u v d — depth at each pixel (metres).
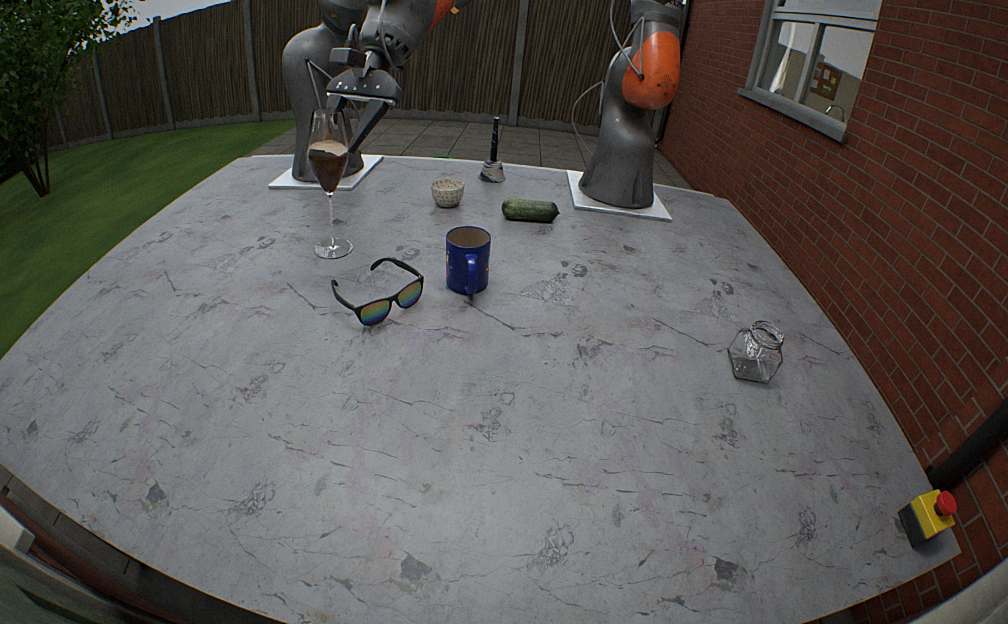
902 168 1.241
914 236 1.196
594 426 0.529
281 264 0.752
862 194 1.522
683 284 0.835
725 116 2.983
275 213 0.926
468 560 0.371
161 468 0.373
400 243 0.852
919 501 0.361
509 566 0.370
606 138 1.048
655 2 0.791
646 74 0.864
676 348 0.669
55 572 0.254
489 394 0.557
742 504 0.436
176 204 0.950
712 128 3.235
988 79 0.687
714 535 0.403
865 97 1.418
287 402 0.499
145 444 0.391
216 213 0.913
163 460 0.383
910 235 1.220
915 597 0.583
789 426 0.540
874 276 1.447
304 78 0.887
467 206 1.026
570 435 0.514
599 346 0.657
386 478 0.437
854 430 0.532
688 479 0.467
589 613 0.333
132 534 0.294
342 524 0.381
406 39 0.546
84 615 0.214
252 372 0.528
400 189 1.083
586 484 0.458
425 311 0.684
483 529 0.402
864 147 1.478
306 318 0.636
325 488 0.412
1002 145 0.693
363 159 1.236
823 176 1.823
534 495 0.441
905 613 0.590
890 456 0.483
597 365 0.622
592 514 0.426
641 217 1.083
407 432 0.492
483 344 0.635
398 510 0.407
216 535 0.332
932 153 1.054
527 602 0.340
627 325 0.707
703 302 0.789
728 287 0.848
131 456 0.370
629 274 0.842
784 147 2.189
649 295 0.788
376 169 1.199
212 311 0.617
